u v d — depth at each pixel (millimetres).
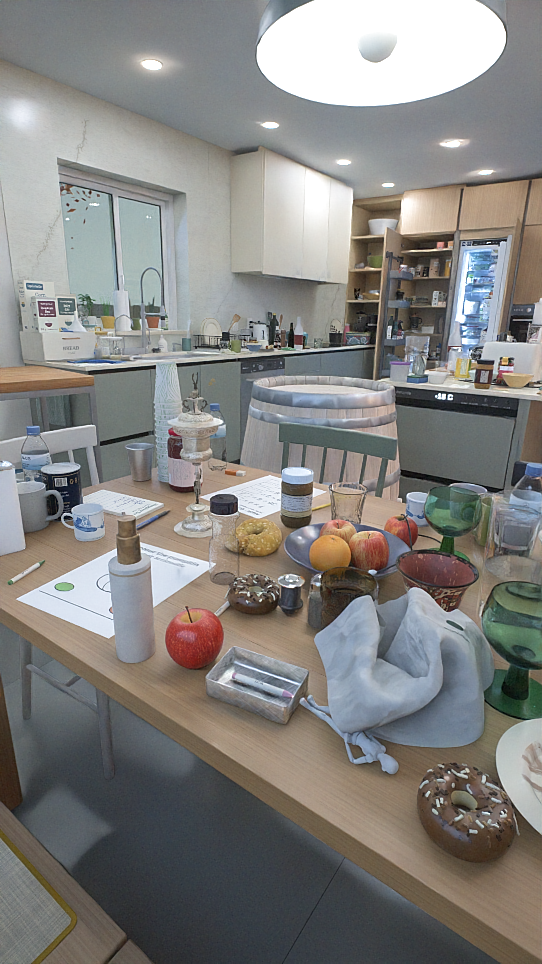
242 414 4052
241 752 570
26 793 1349
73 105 3117
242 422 4072
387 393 1938
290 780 537
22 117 2899
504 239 5033
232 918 1080
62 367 2952
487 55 734
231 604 833
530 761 554
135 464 1449
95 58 2729
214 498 892
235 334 4735
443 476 2446
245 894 1125
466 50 764
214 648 687
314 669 707
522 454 2244
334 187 4930
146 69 2840
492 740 594
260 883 1147
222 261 4410
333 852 1217
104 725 1350
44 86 2961
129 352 3689
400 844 474
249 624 806
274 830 1266
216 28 2418
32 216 3052
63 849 1211
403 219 5490
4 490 984
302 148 4128
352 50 827
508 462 2299
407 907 1107
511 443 2245
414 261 5950
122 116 3391
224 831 1261
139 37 2511
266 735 594
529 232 4847
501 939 408
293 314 5418
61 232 3215
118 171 3448
